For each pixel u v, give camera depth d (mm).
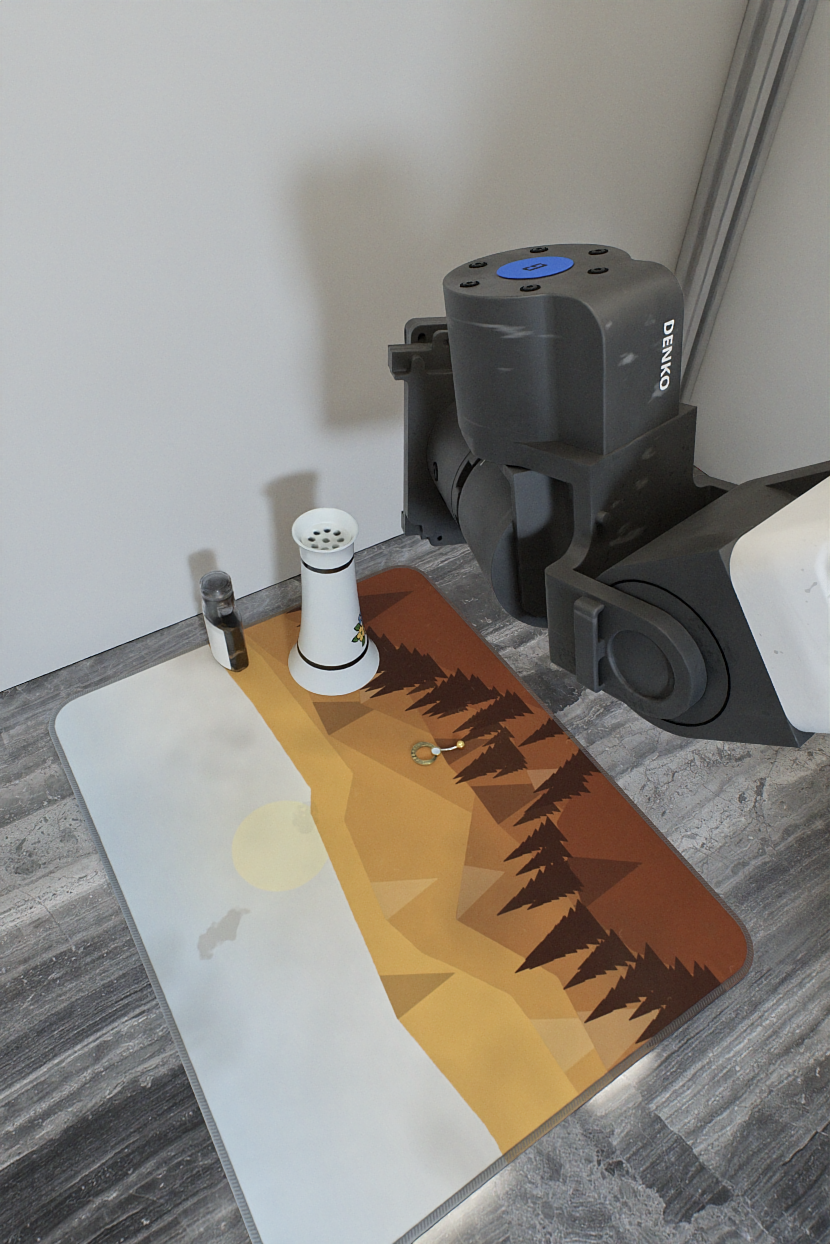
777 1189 387
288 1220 370
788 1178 390
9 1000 431
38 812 503
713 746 551
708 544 219
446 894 471
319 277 494
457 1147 390
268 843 489
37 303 419
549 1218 377
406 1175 382
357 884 474
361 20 419
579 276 243
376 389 571
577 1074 412
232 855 483
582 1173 388
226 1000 430
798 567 196
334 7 409
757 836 507
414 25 434
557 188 548
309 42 412
